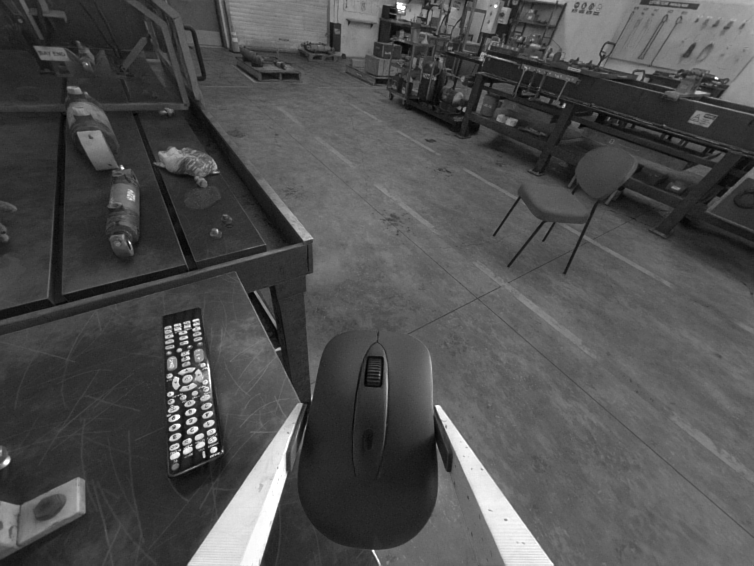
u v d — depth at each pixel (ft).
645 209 10.600
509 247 7.657
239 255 2.081
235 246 2.087
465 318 5.651
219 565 0.232
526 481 3.759
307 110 13.999
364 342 0.509
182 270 1.914
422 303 5.791
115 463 0.952
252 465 0.994
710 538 3.583
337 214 7.738
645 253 8.329
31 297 1.579
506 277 6.732
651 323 6.234
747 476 4.176
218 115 11.928
